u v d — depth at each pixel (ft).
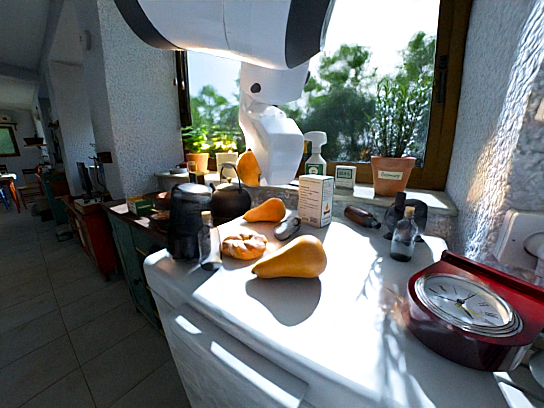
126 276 3.826
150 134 4.053
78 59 6.299
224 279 1.034
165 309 1.190
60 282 4.935
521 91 0.784
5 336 3.268
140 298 3.706
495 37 1.087
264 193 2.721
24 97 11.079
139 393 2.566
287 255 0.986
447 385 0.482
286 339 0.687
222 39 0.451
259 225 1.757
